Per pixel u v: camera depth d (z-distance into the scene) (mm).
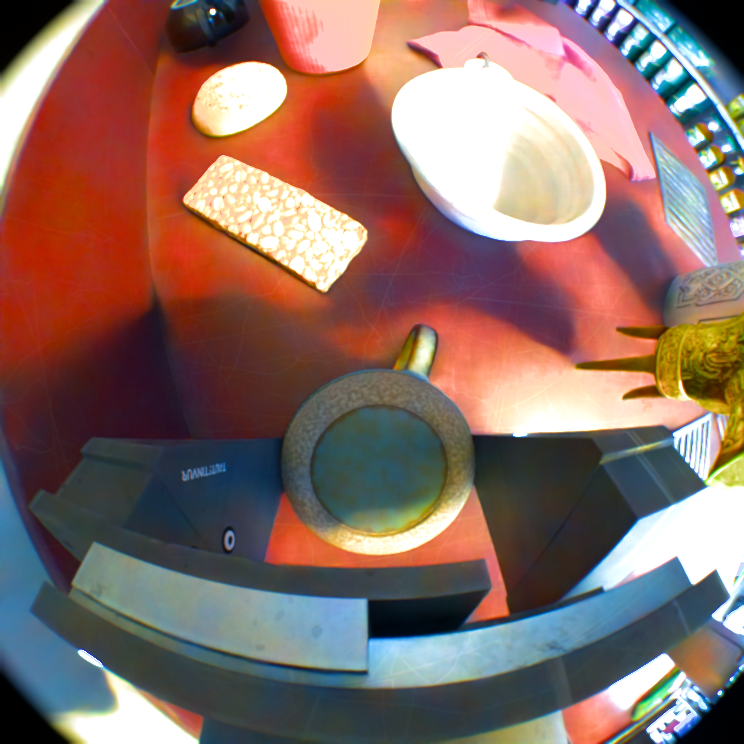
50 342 71
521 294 168
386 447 113
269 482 105
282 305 164
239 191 148
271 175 163
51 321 72
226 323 163
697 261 175
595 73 154
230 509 72
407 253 166
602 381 171
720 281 113
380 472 113
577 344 170
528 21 136
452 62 163
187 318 162
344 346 165
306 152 163
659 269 173
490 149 163
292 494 112
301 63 143
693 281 143
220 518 66
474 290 167
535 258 168
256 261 163
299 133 163
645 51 437
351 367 165
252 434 164
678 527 177
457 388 167
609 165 171
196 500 56
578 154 125
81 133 78
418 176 138
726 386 64
